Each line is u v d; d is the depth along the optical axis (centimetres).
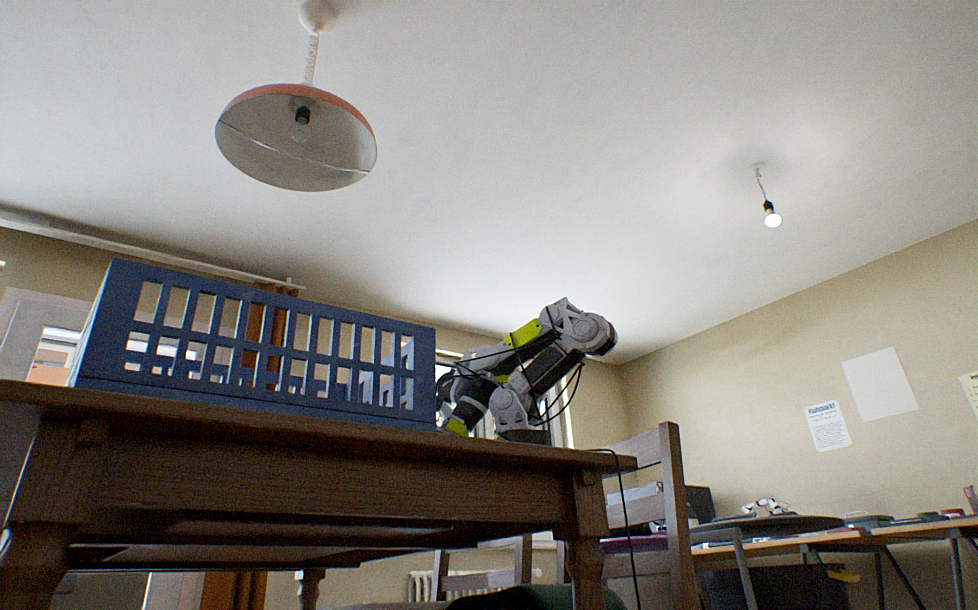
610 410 489.4
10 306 287.1
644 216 320.1
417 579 328.3
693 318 439.8
